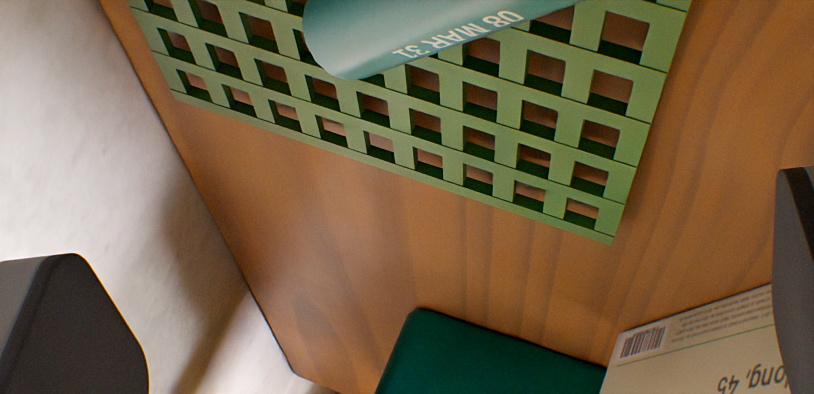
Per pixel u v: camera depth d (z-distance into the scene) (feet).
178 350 0.995
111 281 0.814
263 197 0.854
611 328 0.805
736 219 0.584
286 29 0.562
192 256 0.952
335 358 1.245
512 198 0.634
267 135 0.739
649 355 0.732
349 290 0.985
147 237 0.849
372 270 0.908
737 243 0.608
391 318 1.011
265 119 0.676
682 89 0.496
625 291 0.732
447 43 0.424
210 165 0.837
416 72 0.580
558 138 0.549
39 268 0.307
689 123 0.519
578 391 0.876
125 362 0.343
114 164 0.757
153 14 0.607
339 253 0.902
